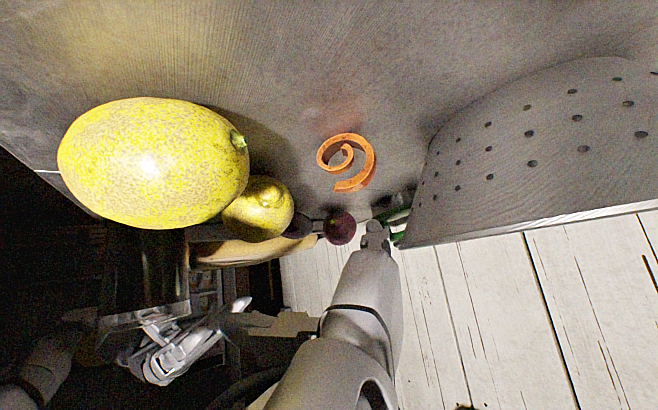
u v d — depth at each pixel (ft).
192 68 0.383
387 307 0.456
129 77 0.382
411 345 1.868
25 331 7.996
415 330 1.834
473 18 0.374
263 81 0.432
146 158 0.337
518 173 0.421
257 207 0.722
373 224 0.805
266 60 0.390
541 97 0.473
